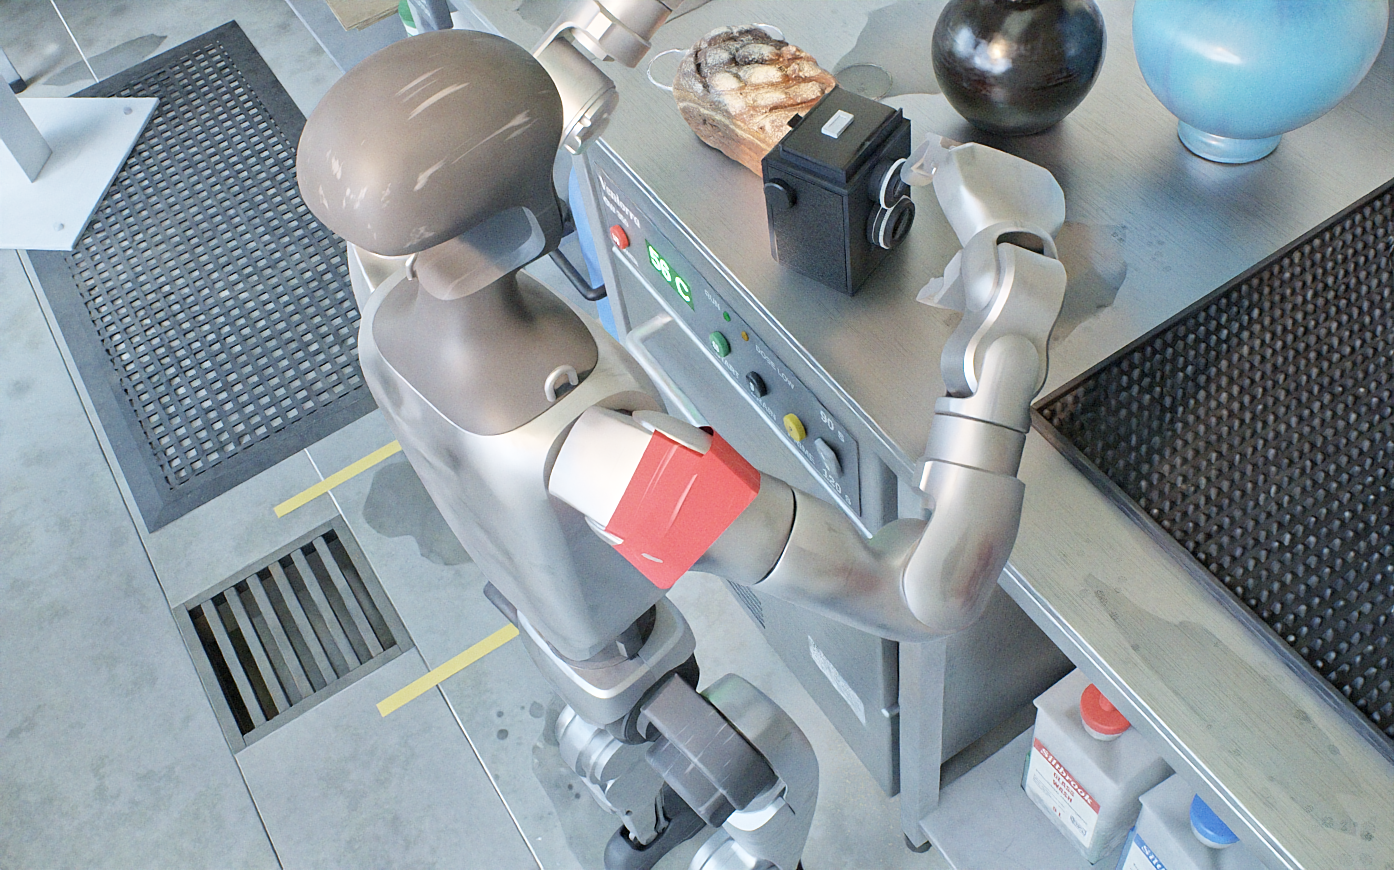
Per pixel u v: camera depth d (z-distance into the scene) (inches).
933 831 63.27
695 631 76.86
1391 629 33.48
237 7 122.07
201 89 115.21
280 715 77.27
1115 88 47.42
